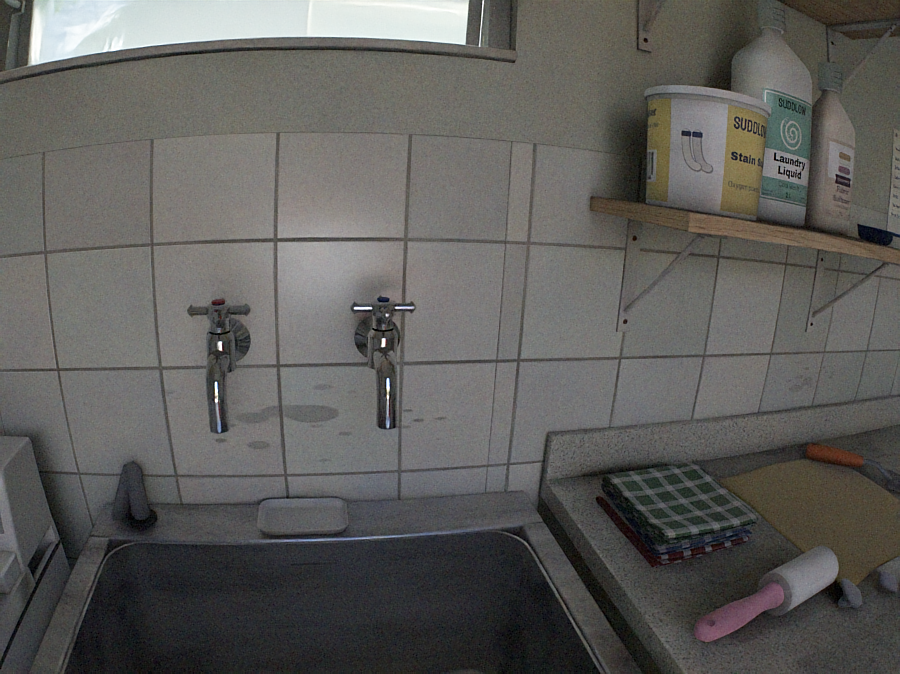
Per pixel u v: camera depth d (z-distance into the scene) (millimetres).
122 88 535
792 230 536
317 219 639
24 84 494
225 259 628
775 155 597
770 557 602
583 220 711
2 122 500
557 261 720
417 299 696
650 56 662
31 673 367
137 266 604
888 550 578
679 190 547
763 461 852
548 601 607
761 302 818
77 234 572
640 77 669
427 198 660
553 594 595
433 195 661
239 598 657
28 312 581
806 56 707
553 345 756
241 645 678
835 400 937
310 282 660
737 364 842
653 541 607
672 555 600
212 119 577
